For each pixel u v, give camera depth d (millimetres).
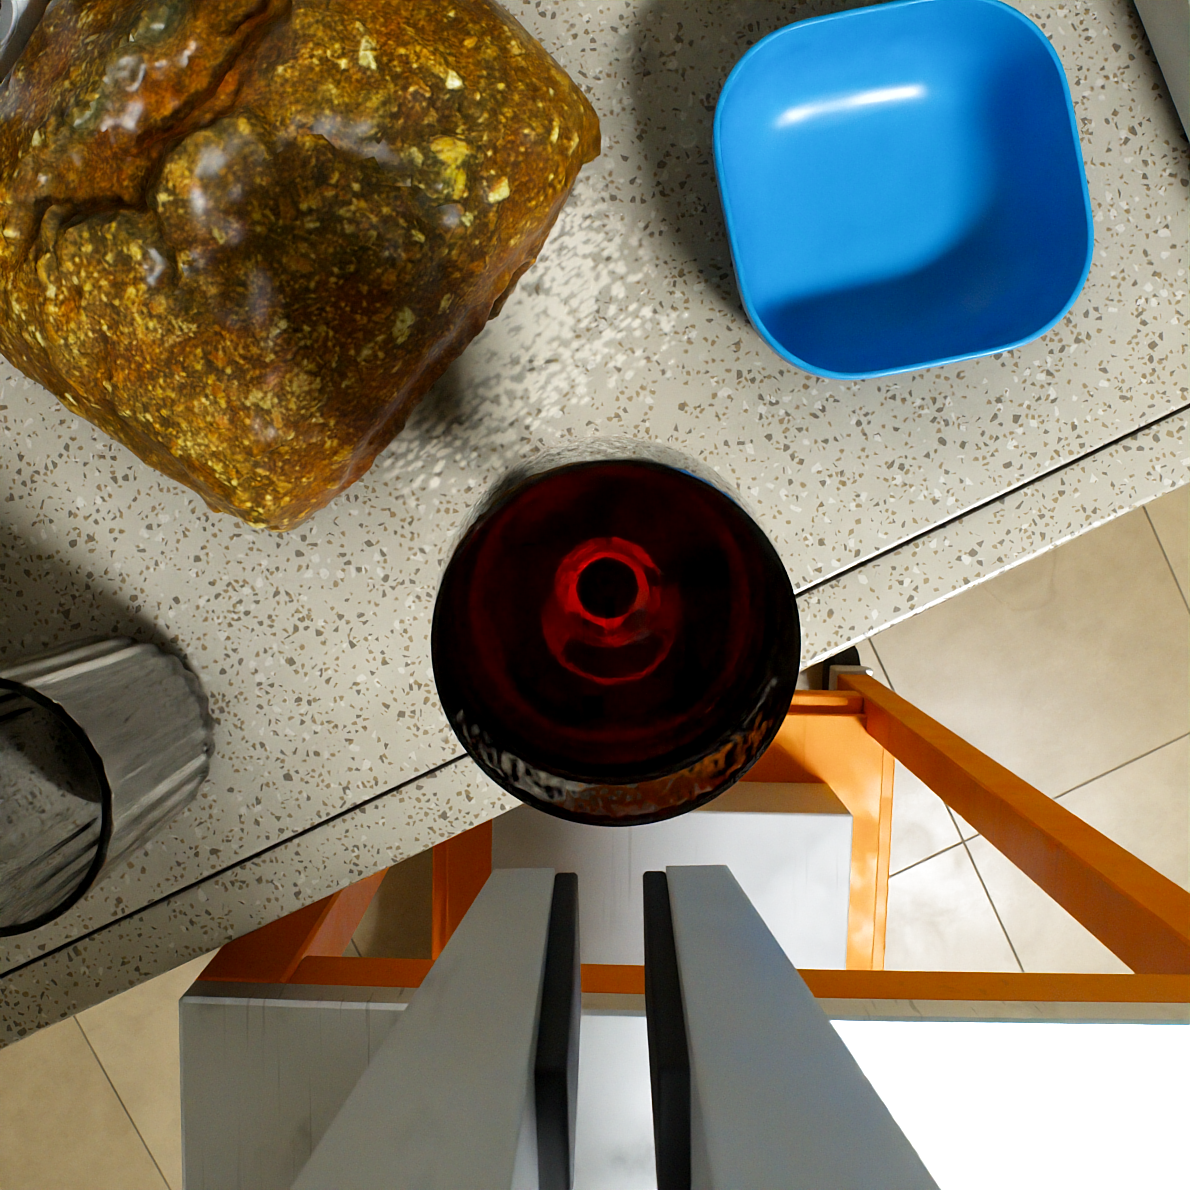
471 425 388
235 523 392
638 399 387
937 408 386
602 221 382
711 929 91
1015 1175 394
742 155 369
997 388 385
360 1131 63
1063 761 1235
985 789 706
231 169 295
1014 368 385
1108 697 1229
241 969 416
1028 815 643
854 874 1024
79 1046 1274
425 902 1255
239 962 423
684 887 100
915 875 1247
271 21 301
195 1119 395
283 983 406
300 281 308
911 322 376
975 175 372
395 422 351
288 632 395
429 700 396
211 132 291
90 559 393
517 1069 70
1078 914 566
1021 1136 393
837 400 386
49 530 393
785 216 375
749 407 387
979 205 373
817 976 426
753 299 368
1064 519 389
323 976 416
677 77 378
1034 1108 392
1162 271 382
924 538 391
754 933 90
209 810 400
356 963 429
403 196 311
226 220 298
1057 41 376
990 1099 392
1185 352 384
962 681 1229
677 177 381
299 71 296
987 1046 390
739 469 389
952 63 362
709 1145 61
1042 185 356
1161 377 384
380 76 304
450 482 389
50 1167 1286
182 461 335
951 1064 391
